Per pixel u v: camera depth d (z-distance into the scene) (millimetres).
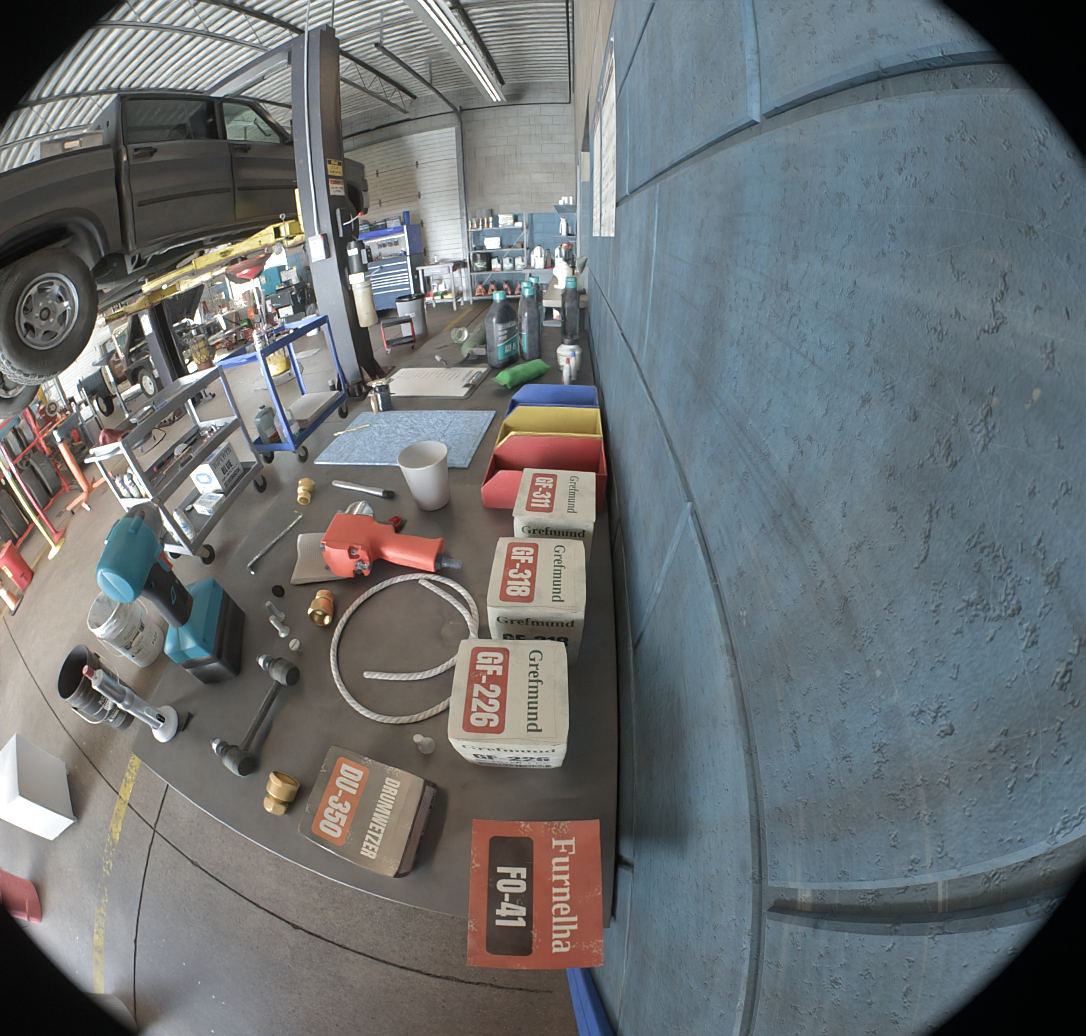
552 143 4389
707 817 118
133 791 633
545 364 981
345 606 457
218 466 1765
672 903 115
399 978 427
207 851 592
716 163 118
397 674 380
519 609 322
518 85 3549
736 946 54
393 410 890
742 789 100
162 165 841
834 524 80
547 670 277
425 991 402
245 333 6684
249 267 2808
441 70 2806
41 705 646
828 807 55
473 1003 383
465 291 6498
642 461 356
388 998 357
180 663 307
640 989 90
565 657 286
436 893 211
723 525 160
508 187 5054
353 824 224
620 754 327
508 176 4901
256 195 1852
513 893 107
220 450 1780
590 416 706
